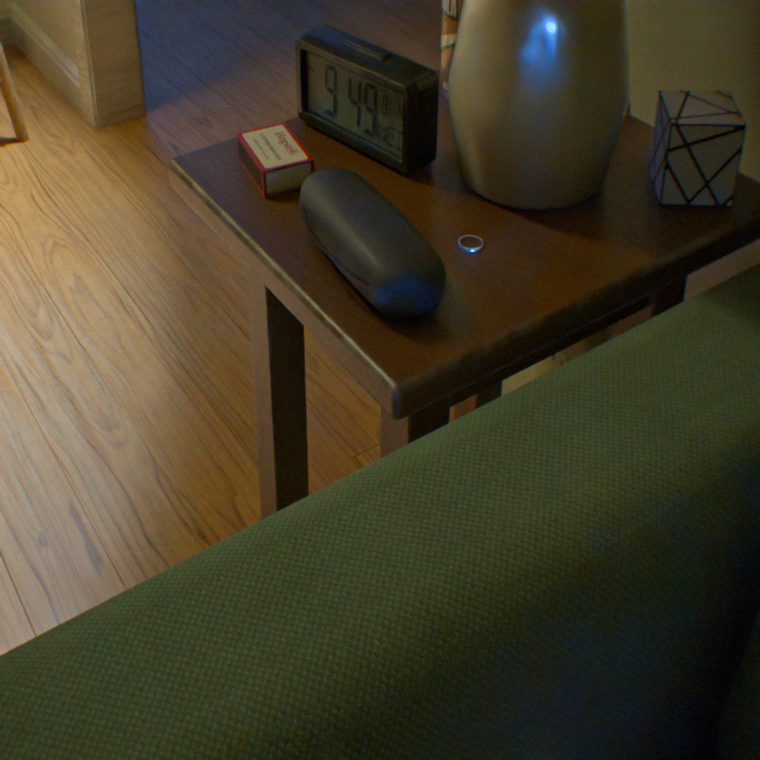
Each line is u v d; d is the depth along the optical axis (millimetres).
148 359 1802
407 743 513
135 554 1459
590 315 749
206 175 900
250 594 545
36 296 1964
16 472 1596
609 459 612
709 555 608
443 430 648
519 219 824
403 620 531
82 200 2241
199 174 902
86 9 2377
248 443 1627
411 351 699
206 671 509
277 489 1036
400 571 553
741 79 886
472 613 538
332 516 586
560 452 619
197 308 1914
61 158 2396
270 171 857
